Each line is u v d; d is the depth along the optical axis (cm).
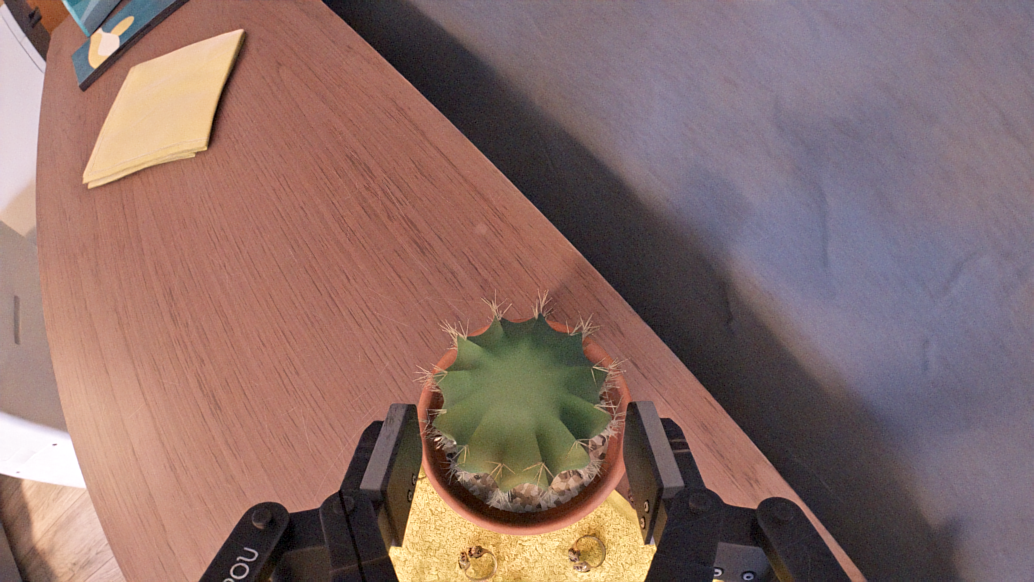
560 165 52.5
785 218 29.4
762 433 50.6
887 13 15.0
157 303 30.1
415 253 30.9
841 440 37.5
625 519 24.2
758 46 22.6
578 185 52.1
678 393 27.1
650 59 30.5
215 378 28.0
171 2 44.2
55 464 63.3
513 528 17.4
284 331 29.1
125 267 31.4
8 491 77.4
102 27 45.0
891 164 19.8
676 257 44.5
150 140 35.2
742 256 35.9
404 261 30.7
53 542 74.0
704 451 25.8
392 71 37.4
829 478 42.7
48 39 86.3
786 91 23.0
